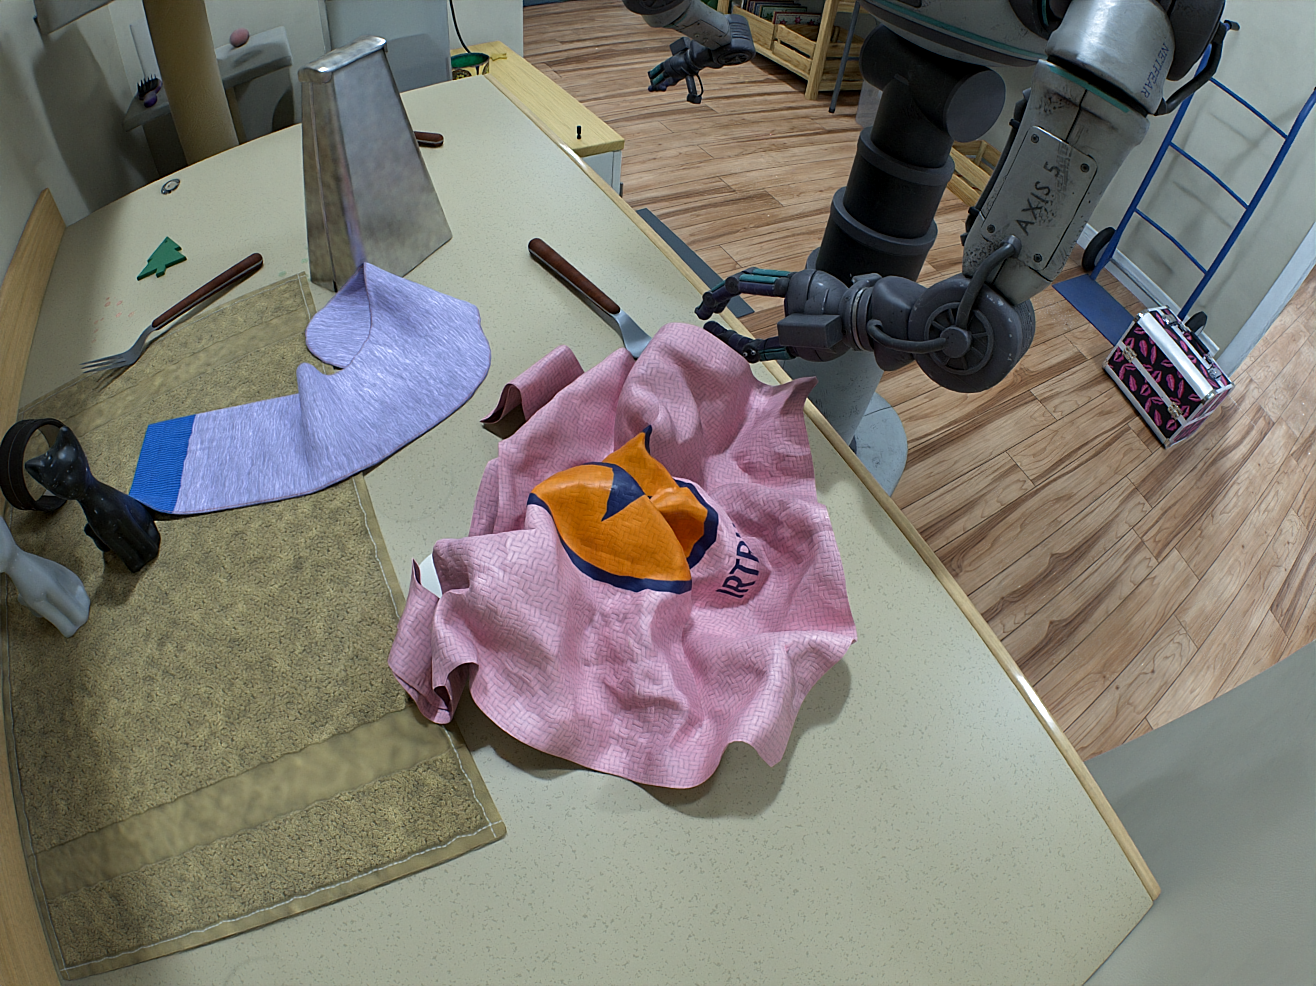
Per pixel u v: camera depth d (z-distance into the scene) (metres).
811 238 1.886
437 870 0.290
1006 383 1.630
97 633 0.323
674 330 0.392
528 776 0.322
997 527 1.371
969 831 0.319
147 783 0.282
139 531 0.339
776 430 0.412
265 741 0.309
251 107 1.173
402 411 0.438
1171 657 1.222
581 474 0.339
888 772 0.337
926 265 1.884
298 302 0.491
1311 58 0.940
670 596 0.335
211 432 0.412
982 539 1.350
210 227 0.560
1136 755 0.595
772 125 2.324
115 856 0.254
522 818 0.310
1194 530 1.430
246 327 0.473
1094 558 1.350
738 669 0.321
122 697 0.306
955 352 0.303
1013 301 0.291
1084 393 1.655
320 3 0.702
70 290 0.505
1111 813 0.324
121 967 0.220
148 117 0.813
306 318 0.481
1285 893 0.185
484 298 0.509
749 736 0.276
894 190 0.654
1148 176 1.595
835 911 0.294
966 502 1.400
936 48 0.491
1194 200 1.624
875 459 1.100
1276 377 1.931
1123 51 0.192
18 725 0.278
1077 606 1.278
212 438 0.409
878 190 0.665
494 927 0.278
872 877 0.305
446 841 0.296
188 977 0.231
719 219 1.893
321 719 0.321
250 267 0.509
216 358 0.453
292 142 0.661
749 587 0.372
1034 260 0.274
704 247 1.805
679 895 0.296
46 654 0.308
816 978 0.274
